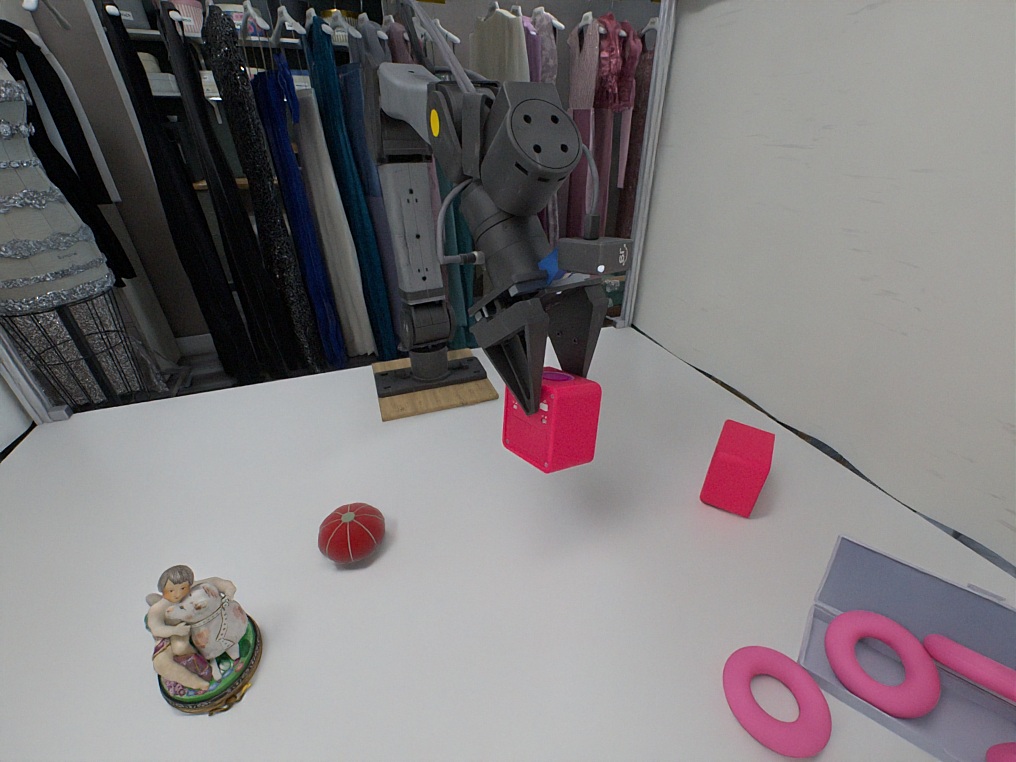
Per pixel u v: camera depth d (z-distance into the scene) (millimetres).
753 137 635
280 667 366
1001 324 419
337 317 2831
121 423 669
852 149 515
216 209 2214
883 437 537
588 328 397
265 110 2086
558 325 422
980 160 415
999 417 435
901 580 381
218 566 450
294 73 3496
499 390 753
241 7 3217
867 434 559
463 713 337
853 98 505
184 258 2188
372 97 529
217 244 3705
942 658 333
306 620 401
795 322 624
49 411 666
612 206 3556
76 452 609
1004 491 447
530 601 417
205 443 626
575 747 318
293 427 660
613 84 2402
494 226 366
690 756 314
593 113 2584
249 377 2444
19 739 323
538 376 368
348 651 377
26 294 1156
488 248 374
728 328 745
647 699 345
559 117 312
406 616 404
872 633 362
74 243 1233
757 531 489
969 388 449
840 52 512
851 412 580
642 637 387
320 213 2375
